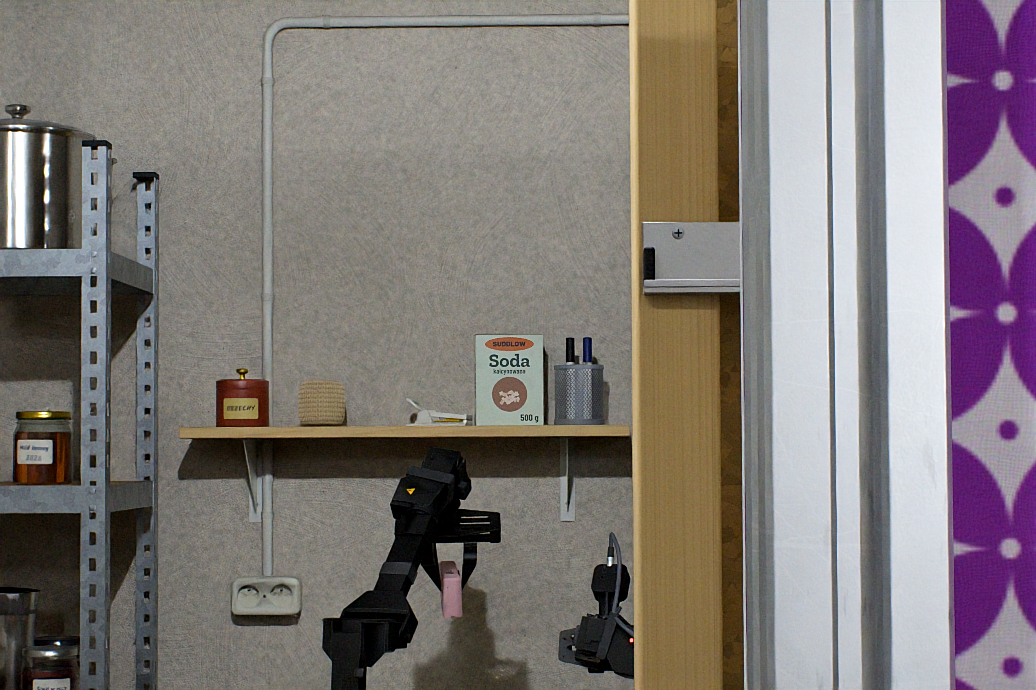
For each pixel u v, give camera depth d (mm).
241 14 3562
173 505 3528
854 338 458
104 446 3105
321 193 3545
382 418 3525
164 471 3530
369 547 3516
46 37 3569
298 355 3534
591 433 3346
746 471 483
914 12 452
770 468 448
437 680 3504
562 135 3539
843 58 461
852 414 457
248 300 3540
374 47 3554
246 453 3412
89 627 3094
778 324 449
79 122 3561
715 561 1120
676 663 1118
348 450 3524
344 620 2724
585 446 3515
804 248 450
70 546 3529
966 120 491
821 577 446
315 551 3518
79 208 3259
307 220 3544
